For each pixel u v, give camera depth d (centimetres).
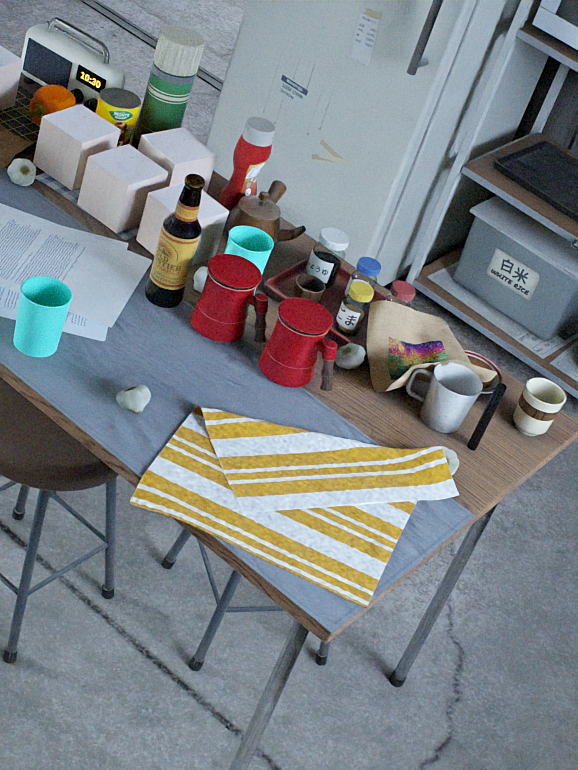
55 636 253.9
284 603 181.2
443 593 251.6
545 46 318.3
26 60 261.2
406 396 221.5
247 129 238.5
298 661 265.9
